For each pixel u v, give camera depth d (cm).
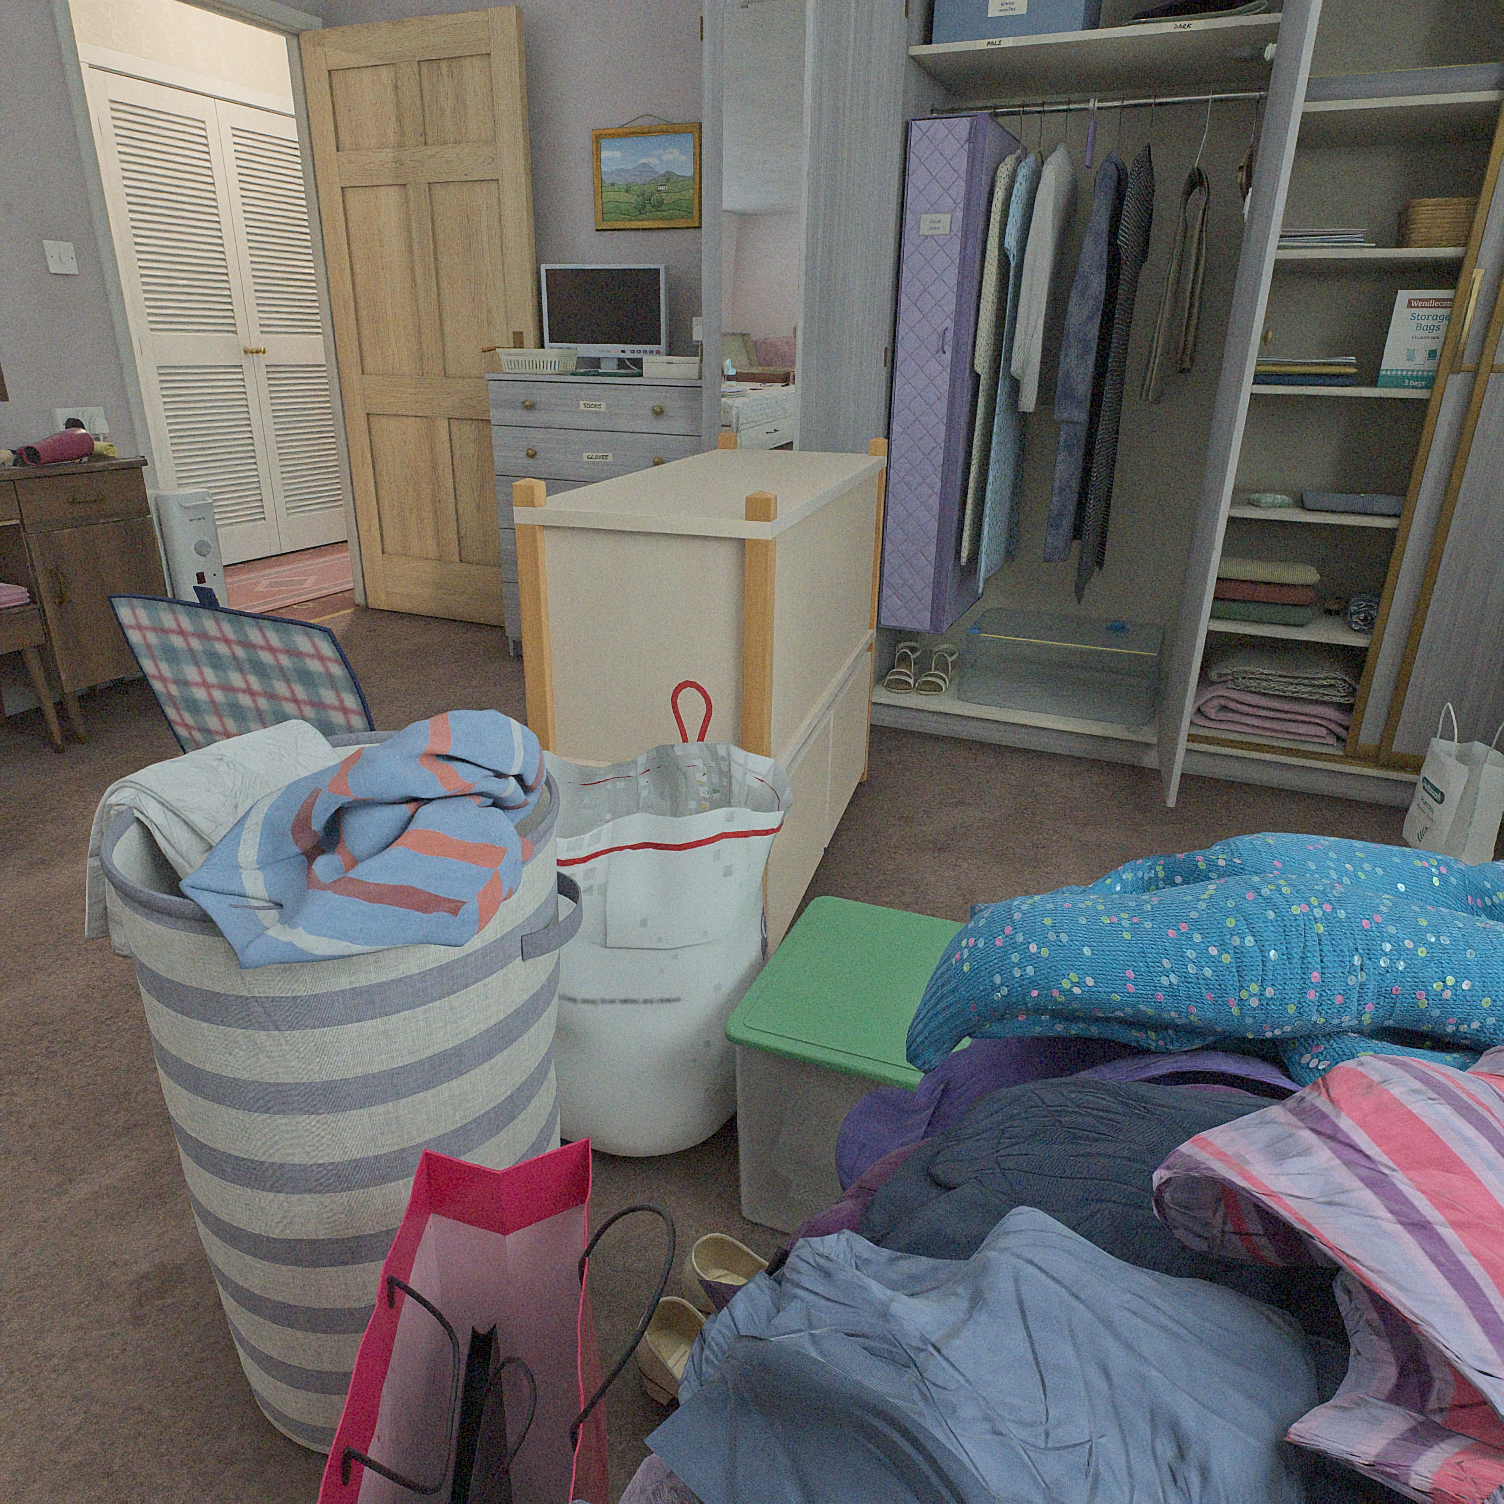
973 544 297.9
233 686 131.2
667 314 344.6
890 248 260.6
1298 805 262.0
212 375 487.1
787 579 165.9
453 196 359.3
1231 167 277.2
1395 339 242.0
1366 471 287.6
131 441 329.9
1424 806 234.6
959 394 271.9
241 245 488.6
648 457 325.6
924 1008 59.0
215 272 481.1
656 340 346.9
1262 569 265.8
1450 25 250.7
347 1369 98.4
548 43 341.8
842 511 203.5
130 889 81.5
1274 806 261.2
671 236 346.6
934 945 141.2
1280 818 254.5
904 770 279.4
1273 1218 35.6
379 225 374.7
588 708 168.0
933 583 291.7
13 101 283.7
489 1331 84.6
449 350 380.2
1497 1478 24.5
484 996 91.0
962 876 223.8
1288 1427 28.4
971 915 67.0
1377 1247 29.1
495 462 348.8
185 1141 92.9
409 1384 78.2
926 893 216.6
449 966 87.1
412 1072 88.2
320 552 549.0
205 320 478.8
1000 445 284.9
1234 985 50.9
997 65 258.9
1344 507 253.4
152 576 294.3
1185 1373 28.9
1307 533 298.3
